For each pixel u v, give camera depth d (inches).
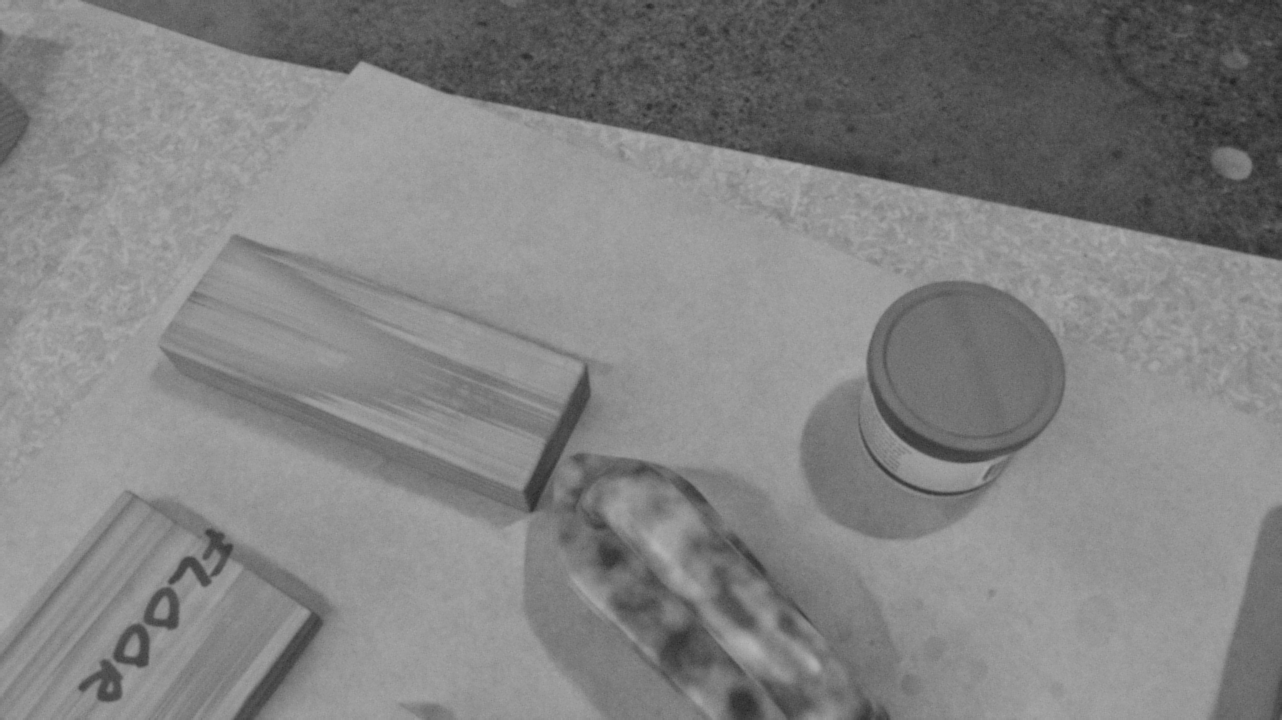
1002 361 17.29
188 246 22.20
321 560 18.44
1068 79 74.37
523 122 23.55
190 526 18.76
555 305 20.70
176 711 16.58
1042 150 71.57
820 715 14.01
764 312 20.56
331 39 77.22
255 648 17.01
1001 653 17.52
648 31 77.04
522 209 21.76
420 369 18.75
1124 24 76.67
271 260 19.85
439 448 18.05
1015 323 17.61
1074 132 72.23
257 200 21.97
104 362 20.97
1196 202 69.44
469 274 21.06
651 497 15.30
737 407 19.64
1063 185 70.22
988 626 17.73
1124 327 20.95
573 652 17.65
